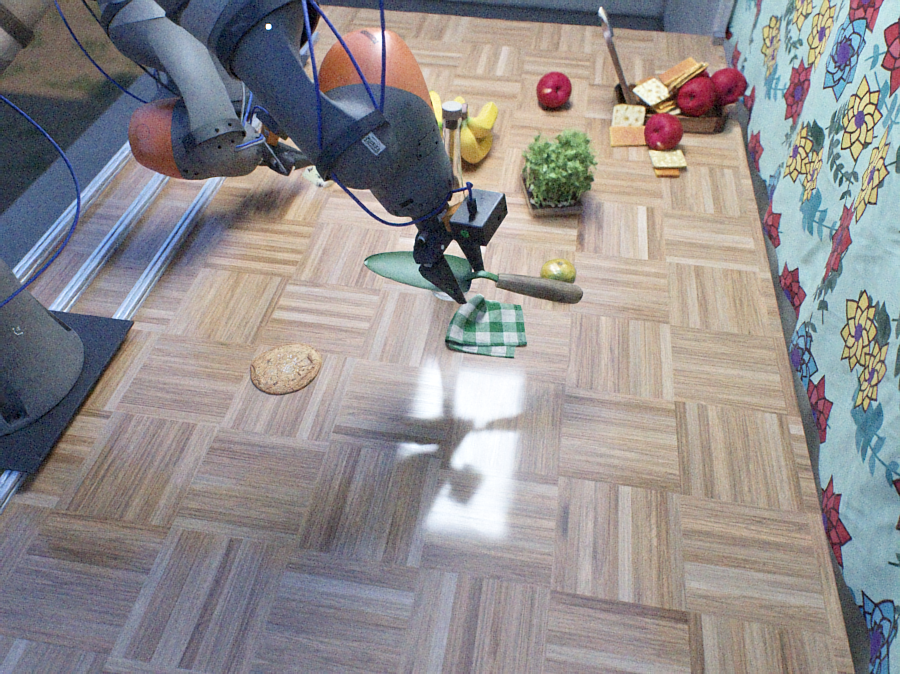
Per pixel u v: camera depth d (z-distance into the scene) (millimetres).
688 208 1409
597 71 1798
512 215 1389
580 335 1170
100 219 1369
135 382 1094
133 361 1123
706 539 923
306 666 811
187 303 1213
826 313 1036
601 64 1824
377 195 867
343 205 1406
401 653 822
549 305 1218
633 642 833
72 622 843
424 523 935
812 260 1156
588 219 1382
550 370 1117
